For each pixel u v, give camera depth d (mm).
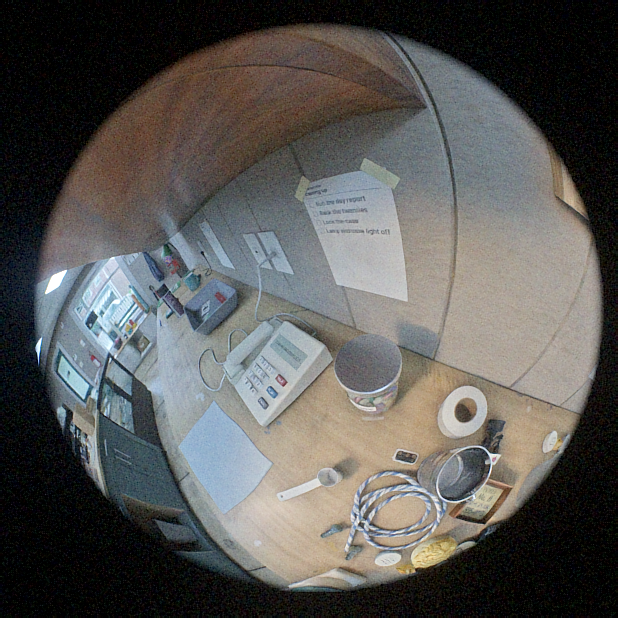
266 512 171
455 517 64
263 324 443
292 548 99
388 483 178
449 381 262
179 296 1071
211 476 235
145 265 2544
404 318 297
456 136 73
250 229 427
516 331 142
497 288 142
